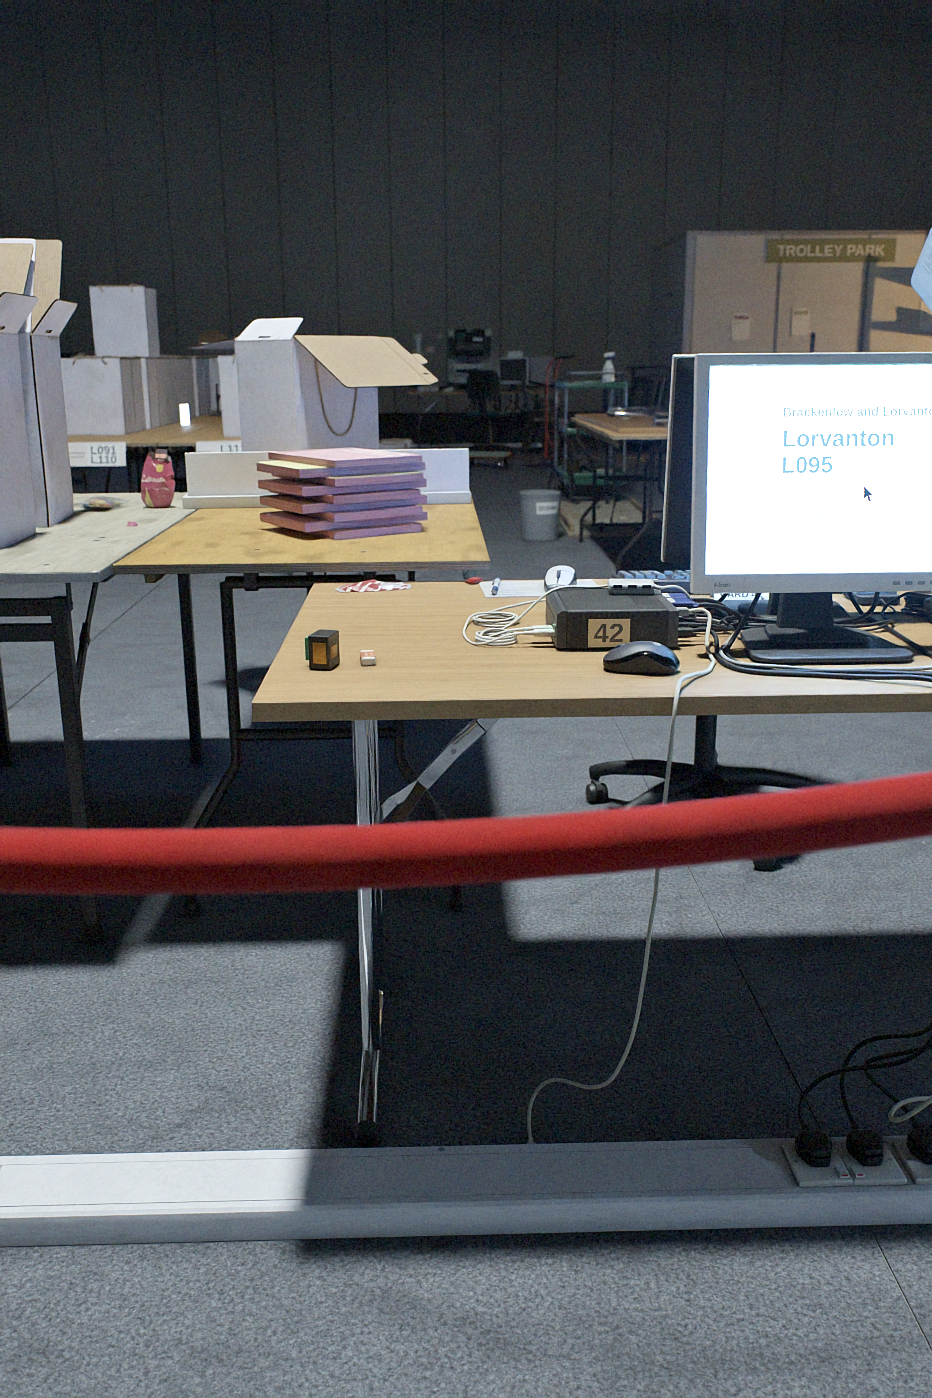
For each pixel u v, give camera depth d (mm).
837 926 2439
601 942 2380
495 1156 1674
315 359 3453
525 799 3154
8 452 2402
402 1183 1620
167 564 2172
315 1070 1959
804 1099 1736
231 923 2472
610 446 10311
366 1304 1473
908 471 1593
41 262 2836
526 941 2386
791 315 13959
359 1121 1772
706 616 1809
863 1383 1355
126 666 4557
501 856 666
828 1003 2150
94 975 2267
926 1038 2037
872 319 13996
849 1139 1659
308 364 3445
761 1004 2148
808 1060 1976
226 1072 1955
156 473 2957
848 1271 1520
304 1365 1385
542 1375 1369
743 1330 1430
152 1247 1571
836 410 1578
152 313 7446
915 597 1869
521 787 3242
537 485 10896
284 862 664
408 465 2536
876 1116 1830
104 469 12835
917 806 665
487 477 11661
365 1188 1611
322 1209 1578
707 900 2560
